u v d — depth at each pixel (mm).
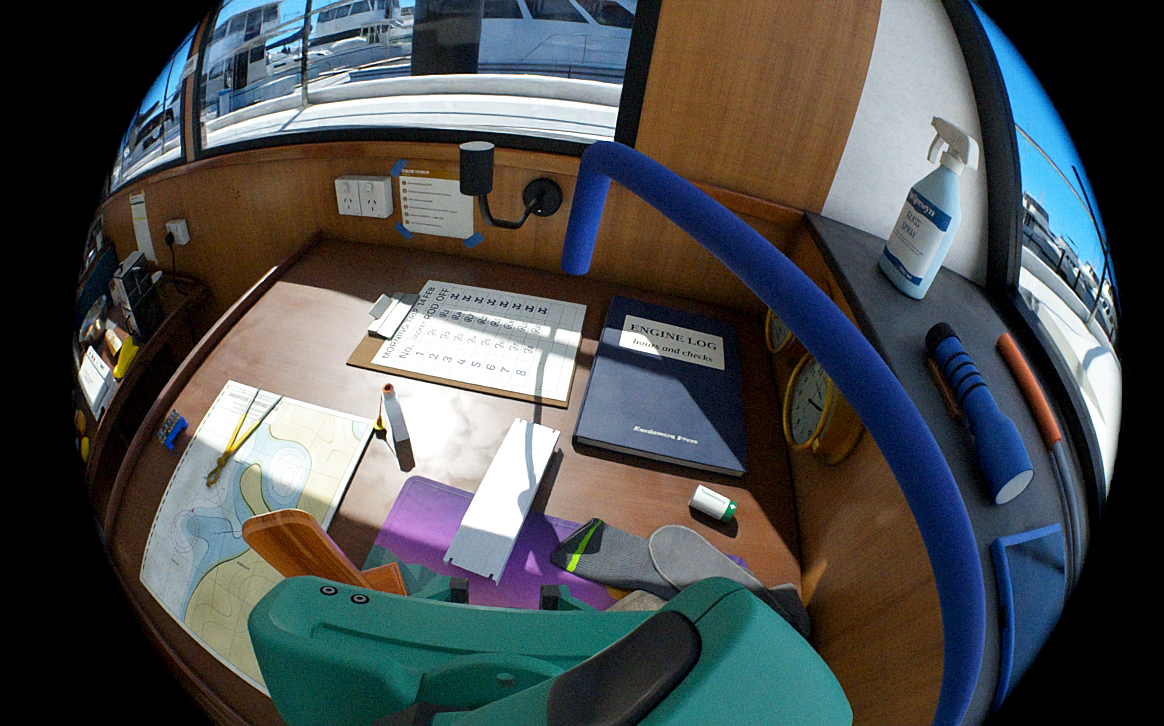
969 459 271
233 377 486
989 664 132
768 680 56
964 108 412
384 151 633
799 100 506
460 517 419
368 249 760
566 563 399
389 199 700
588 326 672
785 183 600
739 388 592
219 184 695
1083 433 283
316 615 120
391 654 115
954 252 593
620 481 482
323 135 621
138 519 275
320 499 392
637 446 498
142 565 231
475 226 735
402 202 714
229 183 695
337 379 522
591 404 534
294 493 389
